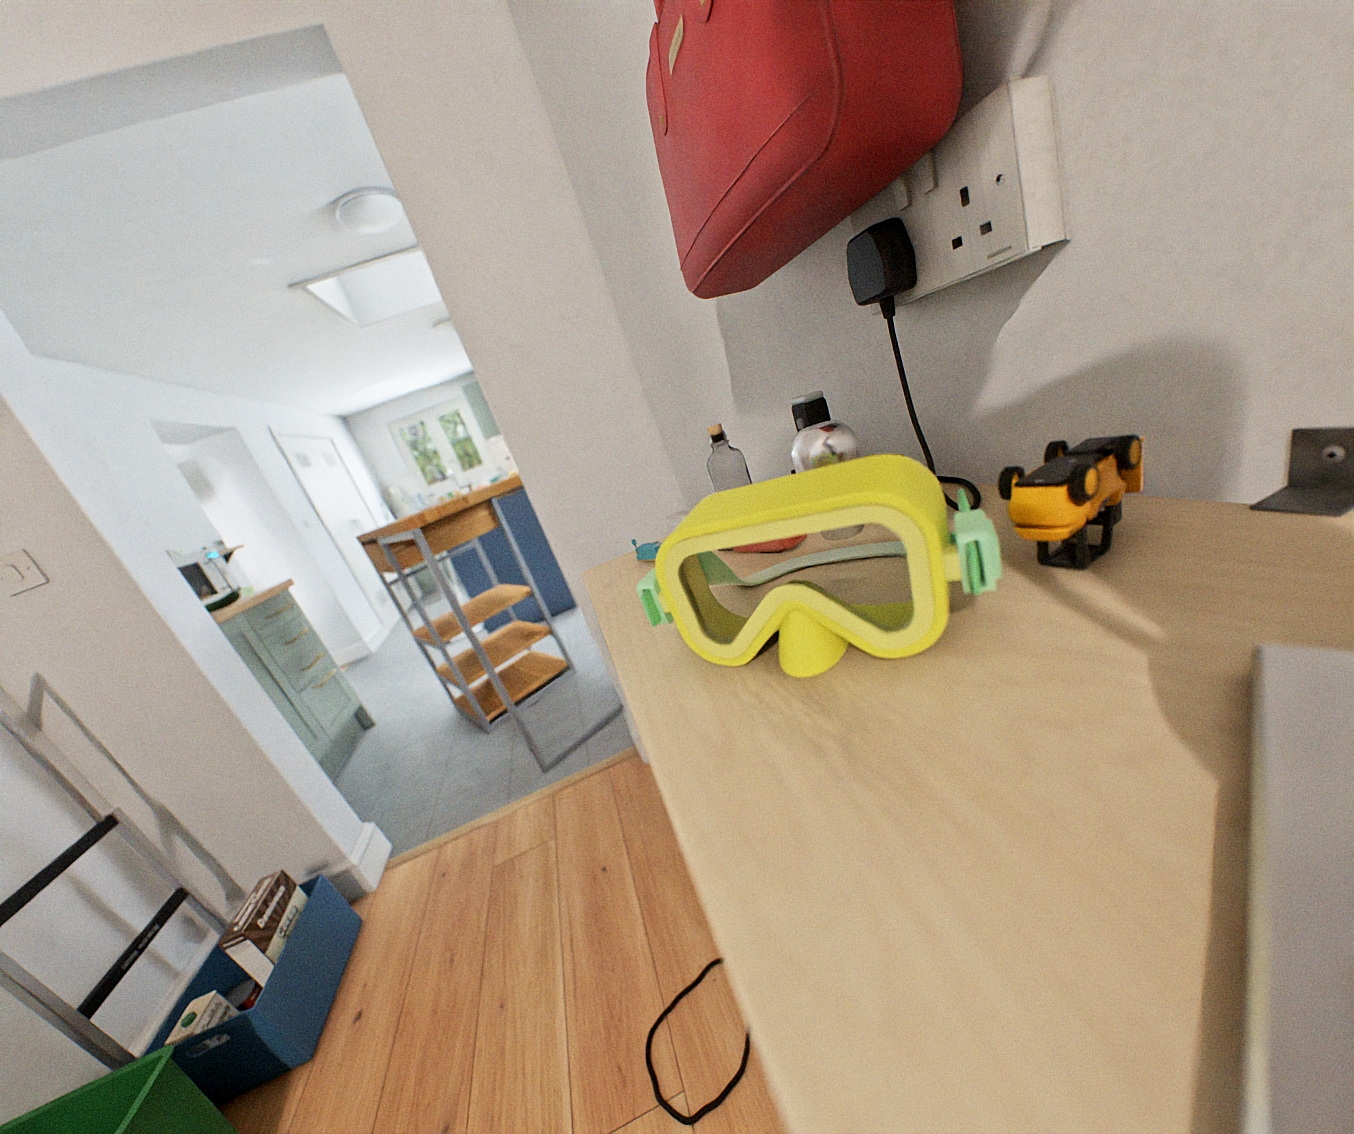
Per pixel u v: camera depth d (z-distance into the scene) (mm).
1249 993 80
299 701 2120
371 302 3276
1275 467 227
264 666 2005
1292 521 201
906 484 192
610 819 1414
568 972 1022
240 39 929
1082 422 307
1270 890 87
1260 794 103
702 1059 802
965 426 397
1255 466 234
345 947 1233
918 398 433
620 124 762
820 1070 94
